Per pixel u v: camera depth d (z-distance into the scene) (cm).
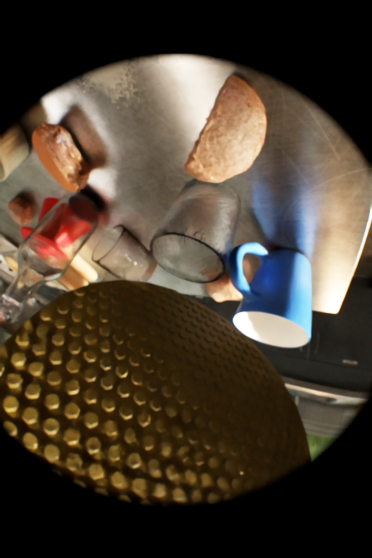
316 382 107.4
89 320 5.2
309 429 144.3
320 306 34.1
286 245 25.5
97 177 27.3
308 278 23.5
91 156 24.3
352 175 15.0
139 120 18.3
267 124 14.8
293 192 19.1
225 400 5.5
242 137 13.9
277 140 15.6
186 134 18.1
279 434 5.5
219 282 35.2
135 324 6.0
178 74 13.6
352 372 100.6
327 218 19.8
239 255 22.2
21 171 31.6
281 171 17.8
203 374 5.9
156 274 48.1
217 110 12.6
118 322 5.7
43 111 19.8
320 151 14.8
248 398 6.0
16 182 35.2
